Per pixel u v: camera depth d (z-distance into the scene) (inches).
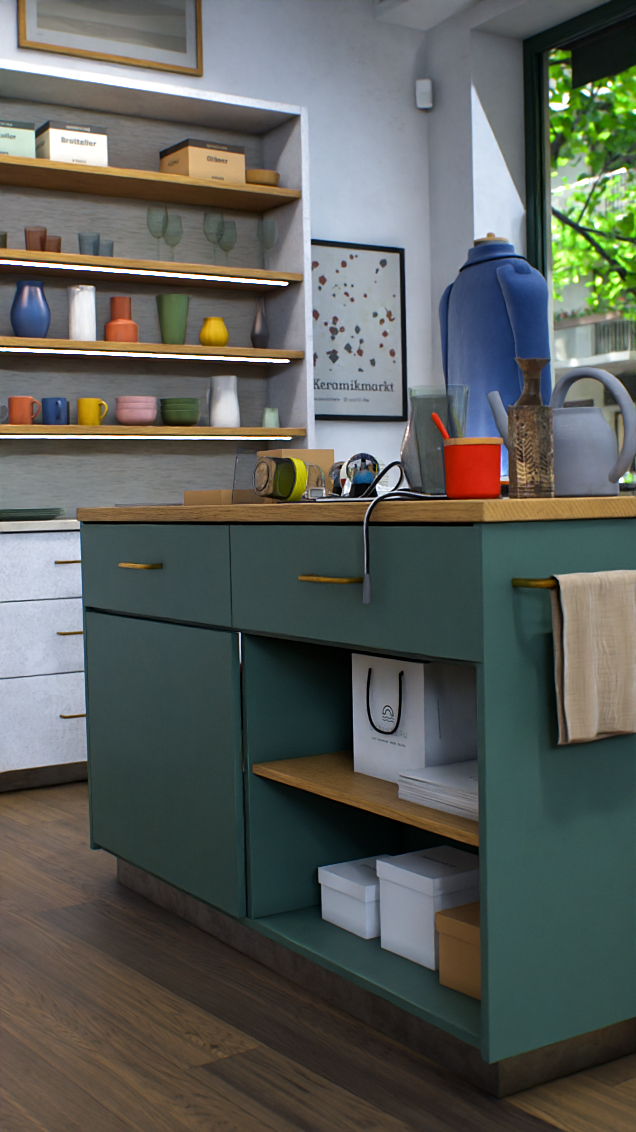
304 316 188.57
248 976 99.00
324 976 93.80
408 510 79.17
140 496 187.92
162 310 180.31
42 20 177.56
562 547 76.92
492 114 206.12
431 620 77.92
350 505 84.44
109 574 117.99
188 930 110.06
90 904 117.81
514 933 75.85
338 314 204.40
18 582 163.35
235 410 186.27
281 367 194.59
